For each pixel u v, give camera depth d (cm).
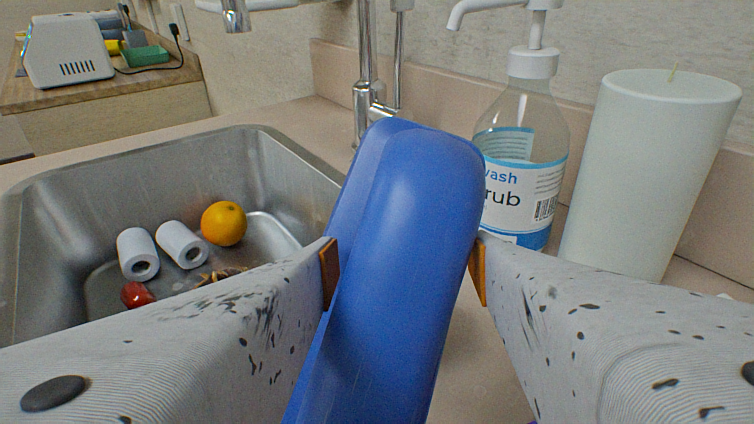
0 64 234.5
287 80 90.9
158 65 160.1
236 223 57.9
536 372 5.7
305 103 73.2
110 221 56.5
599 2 34.3
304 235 58.6
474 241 9.3
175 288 53.7
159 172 58.0
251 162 64.5
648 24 32.0
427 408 12.4
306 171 51.9
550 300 5.3
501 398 23.9
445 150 9.3
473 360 26.2
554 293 5.4
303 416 8.8
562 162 29.6
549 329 5.1
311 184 51.7
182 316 5.2
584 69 37.1
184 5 139.5
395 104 46.9
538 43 27.5
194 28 138.9
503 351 26.7
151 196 58.5
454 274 8.8
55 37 128.3
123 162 54.9
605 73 35.8
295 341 7.1
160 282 54.8
